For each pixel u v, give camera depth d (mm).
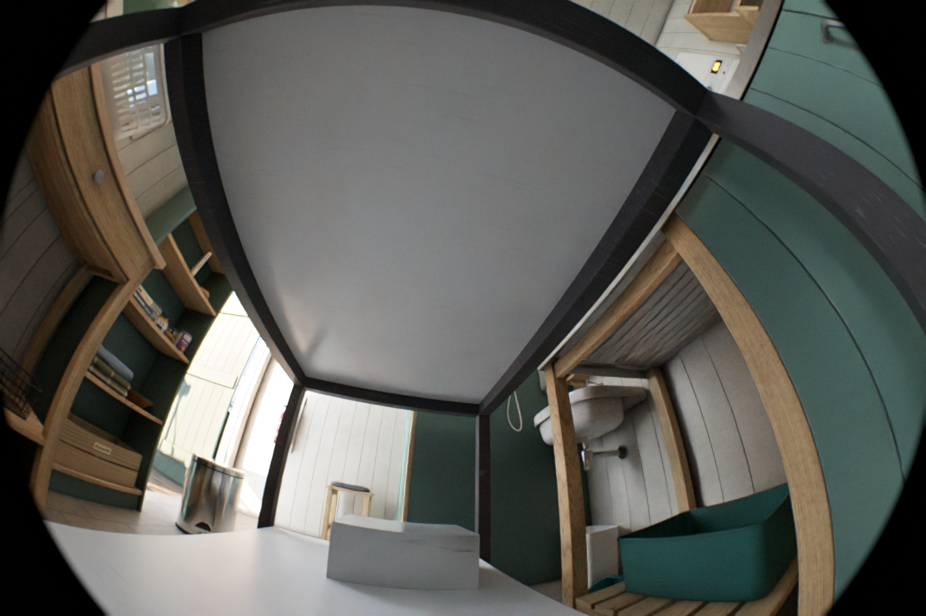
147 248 426
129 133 240
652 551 323
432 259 500
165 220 640
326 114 287
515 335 686
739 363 578
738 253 253
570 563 434
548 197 394
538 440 1293
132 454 416
